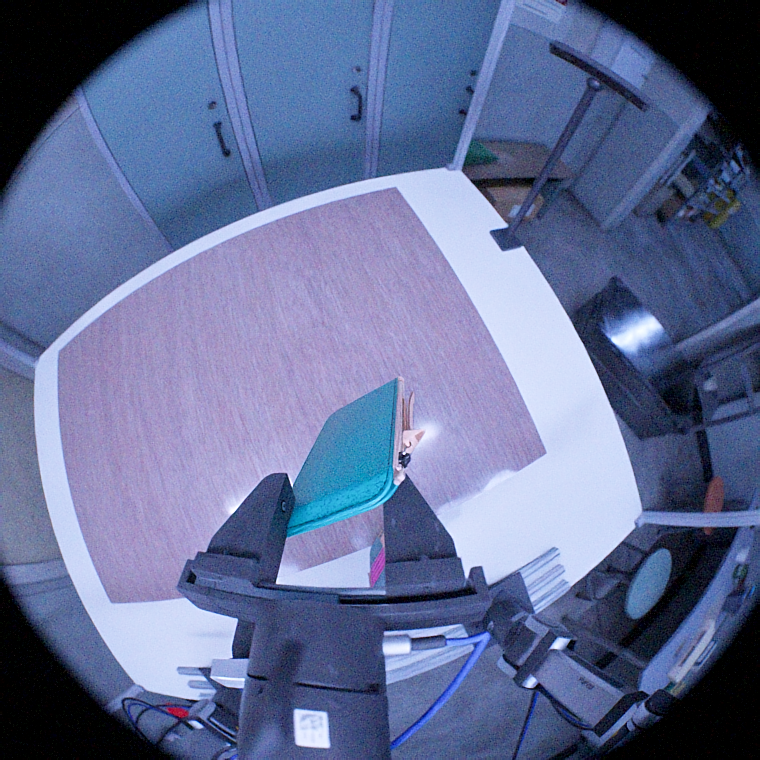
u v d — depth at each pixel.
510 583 0.417
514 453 0.499
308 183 0.710
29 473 0.595
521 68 0.690
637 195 1.248
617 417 1.327
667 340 1.084
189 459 0.451
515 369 0.539
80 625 0.431
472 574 0.115
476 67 0.432
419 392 0.512
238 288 0.536
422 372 0.521
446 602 0.104
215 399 0.481
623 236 1.728
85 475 0.407
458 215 0.625
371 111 0.539
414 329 0.540
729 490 1.001
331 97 0.462
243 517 0.150
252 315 0.524
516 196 1.377
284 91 0.399
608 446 0.517
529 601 0.408
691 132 0.490
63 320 0.909
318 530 0.444
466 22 0.272
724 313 1.809
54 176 0.308
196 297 0.525
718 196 1.297
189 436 0.461
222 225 0.704
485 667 0.963
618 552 1.142
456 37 0.327
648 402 1.093
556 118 1.031
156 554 0.395
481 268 0.589
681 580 1.023
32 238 0.411
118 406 0.456
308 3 0.171
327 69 0.377
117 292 0.518
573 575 0.446
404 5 0.218
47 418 0.418
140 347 0.490
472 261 0.592
